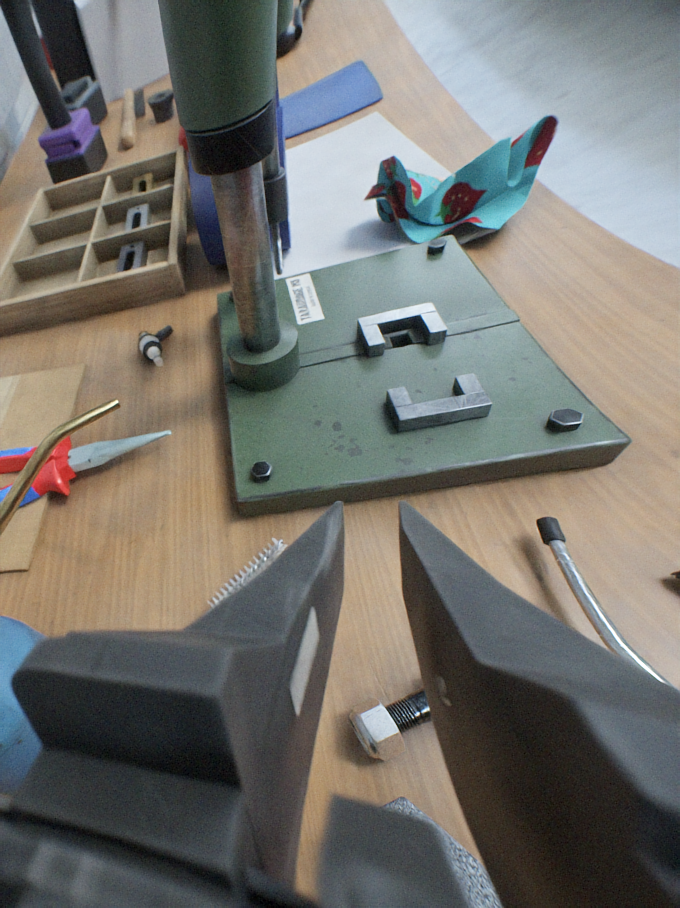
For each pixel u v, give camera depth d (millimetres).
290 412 355
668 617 245
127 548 345
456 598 75
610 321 358
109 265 612
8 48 1068
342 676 258
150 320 520
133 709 54
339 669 260
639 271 379
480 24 2932
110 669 54
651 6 2379
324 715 249
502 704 56
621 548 265
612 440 279
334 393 355
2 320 561
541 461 288
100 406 166
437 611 79
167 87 1042
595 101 2176
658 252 1614
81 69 1092
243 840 56
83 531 365
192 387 435
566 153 2053
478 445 297
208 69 226
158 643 56
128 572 332
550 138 451
